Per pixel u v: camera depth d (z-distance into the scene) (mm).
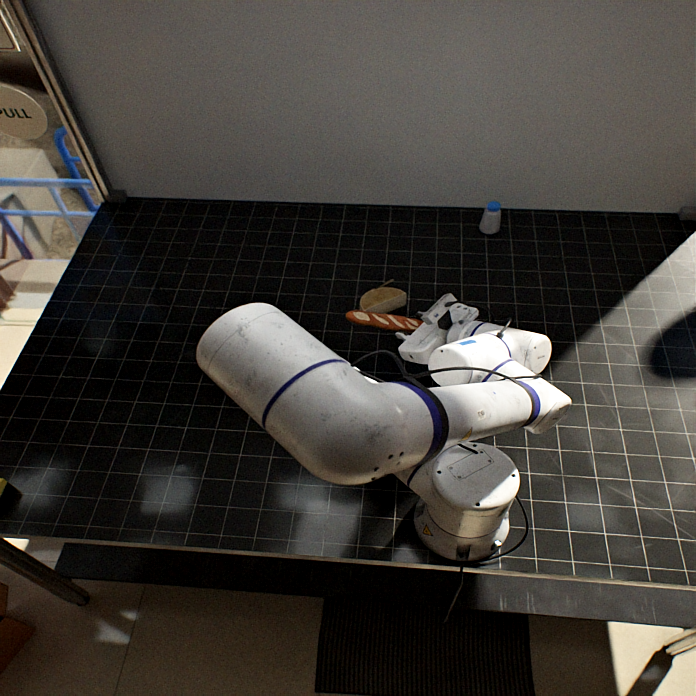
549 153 1947
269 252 2047
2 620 1961
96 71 1843
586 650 2076
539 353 1332
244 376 782
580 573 1384
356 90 1822
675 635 1987
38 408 1697
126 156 2096
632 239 2032
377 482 1532
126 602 2214
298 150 2016
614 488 1504
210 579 2027
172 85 1859
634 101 1780
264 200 2208
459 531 1305
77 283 1986
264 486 1535
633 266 1957
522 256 2000
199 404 1689
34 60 1788
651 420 1616
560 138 1899
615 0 1562
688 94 1751
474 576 2007
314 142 1985
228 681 2050
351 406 726
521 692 2002
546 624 2128
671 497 1487
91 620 2181
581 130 1871
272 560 2058
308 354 780
